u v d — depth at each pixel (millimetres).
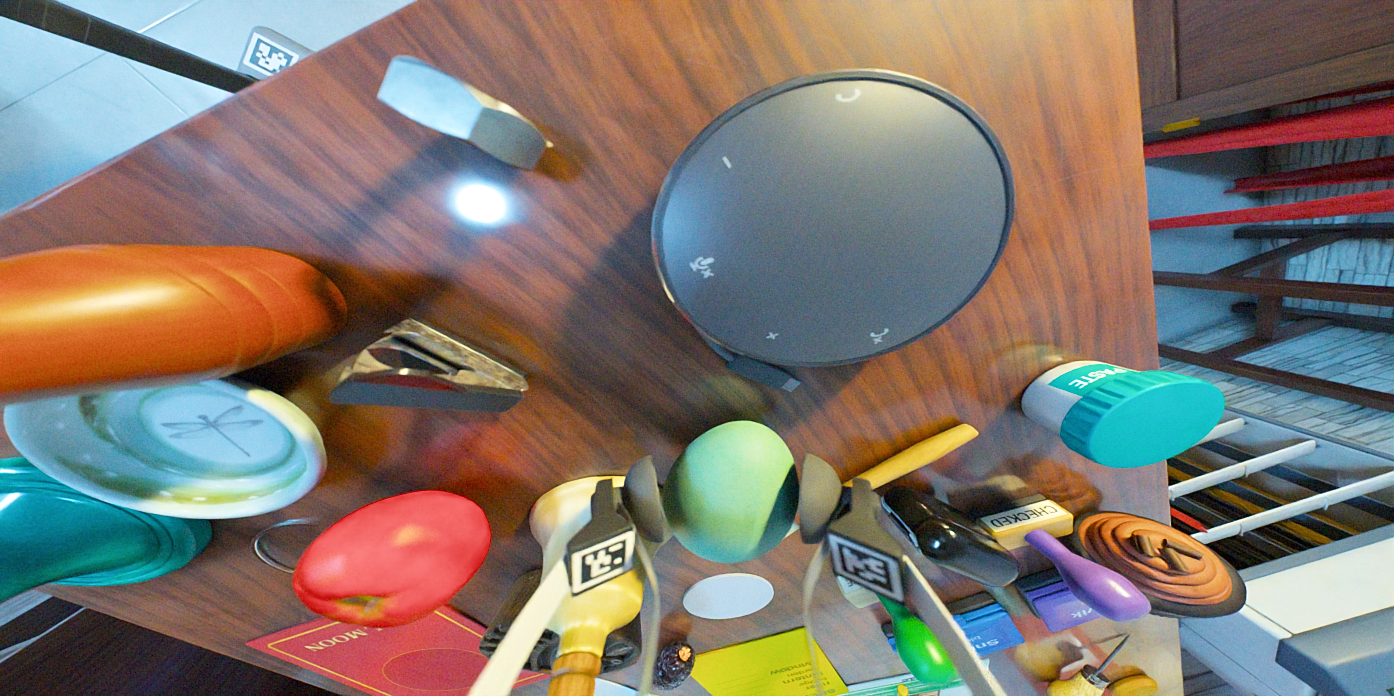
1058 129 133
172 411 139
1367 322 868
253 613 204
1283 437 537
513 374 149
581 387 161
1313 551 404
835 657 287
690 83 117
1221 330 1087
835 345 137
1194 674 541
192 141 111
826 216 113
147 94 652
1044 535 202
